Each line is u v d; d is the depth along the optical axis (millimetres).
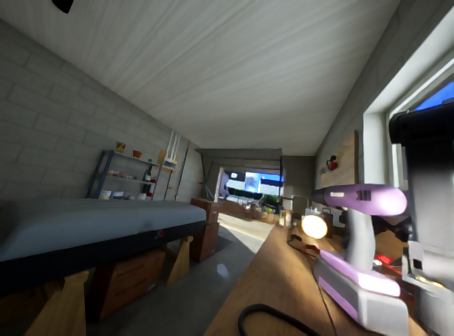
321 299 234
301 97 1582
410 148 249
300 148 2969
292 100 1654
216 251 2225
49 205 730
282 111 1889
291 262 360
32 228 555
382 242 684
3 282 505
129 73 1751
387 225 383
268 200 14851
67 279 650
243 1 894
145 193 2655
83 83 1919
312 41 1033
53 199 847
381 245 689
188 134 3476
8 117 1436
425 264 225
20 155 1516
